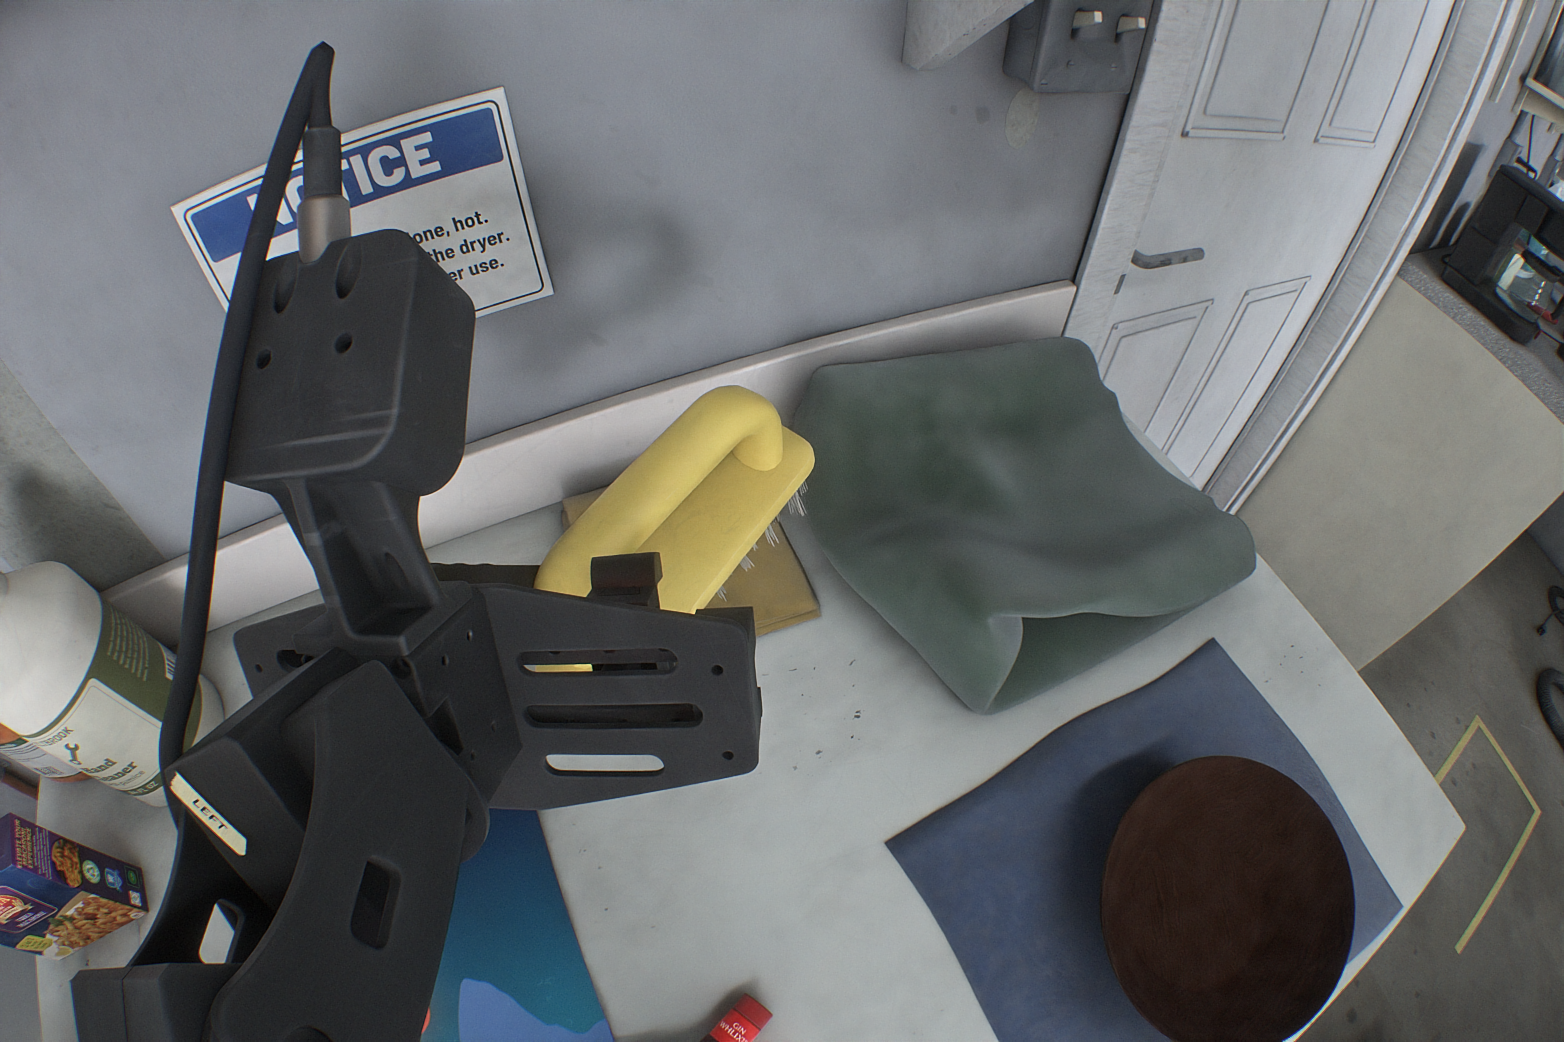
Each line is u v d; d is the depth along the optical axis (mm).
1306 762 384
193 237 253
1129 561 417
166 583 372
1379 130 758
